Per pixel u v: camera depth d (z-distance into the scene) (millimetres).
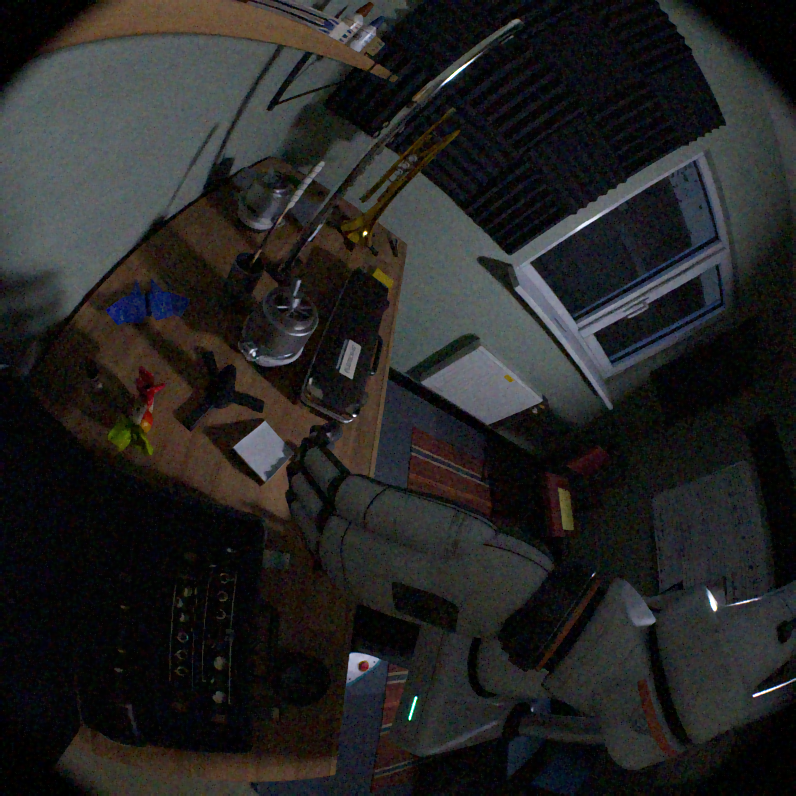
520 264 1126
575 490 2515
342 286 706
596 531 2161
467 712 279
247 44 203
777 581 623
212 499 371
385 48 474
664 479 1845
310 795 491
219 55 185
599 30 251
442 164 806
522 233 996
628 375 1559
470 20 356
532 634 102
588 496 2050
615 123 528
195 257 481
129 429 275
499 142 704
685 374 1393
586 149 648
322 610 398
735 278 831
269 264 600
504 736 281
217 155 464
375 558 154
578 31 288
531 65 449
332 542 169
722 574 1074
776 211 400
